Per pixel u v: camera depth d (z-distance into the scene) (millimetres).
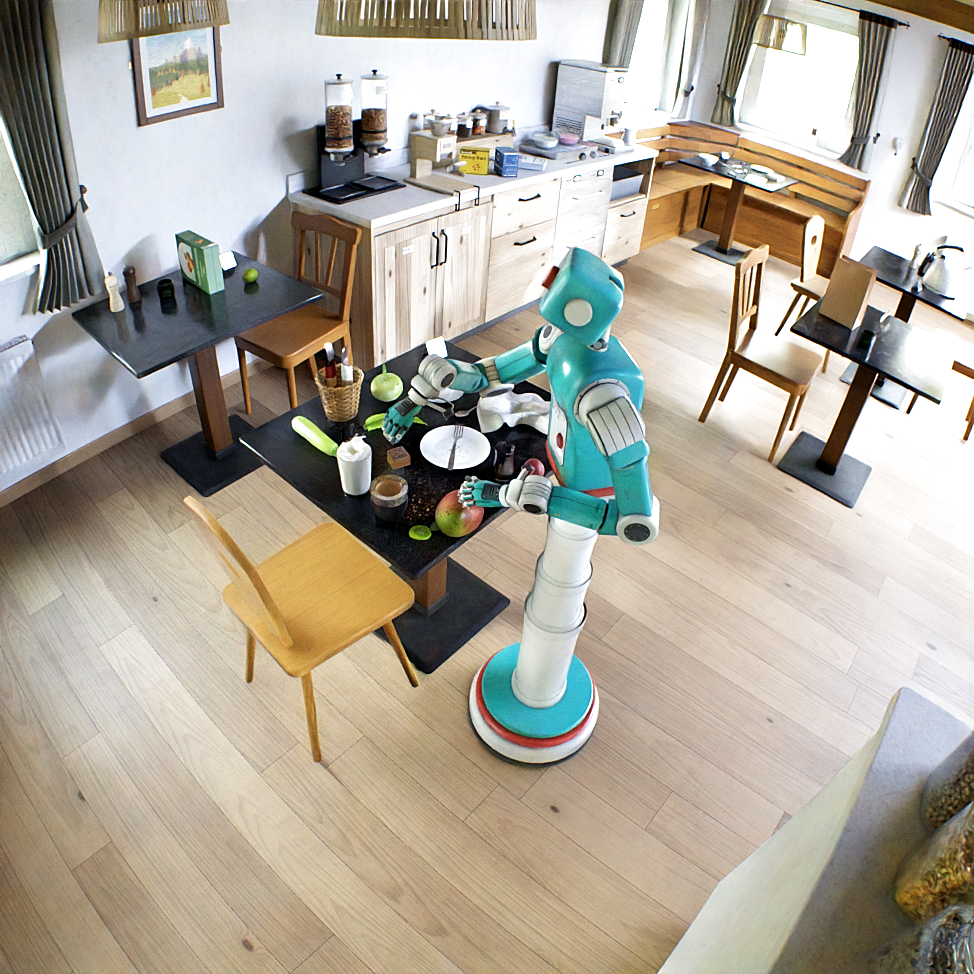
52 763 1717
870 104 4436
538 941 1503
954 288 3137
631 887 1622
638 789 1853
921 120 4279
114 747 1798
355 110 3022
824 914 673
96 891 1453
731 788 1855
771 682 2156
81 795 1660
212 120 2482
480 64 3462
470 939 1499
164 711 1920
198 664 2068
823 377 3807
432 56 3180
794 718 2045
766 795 1834
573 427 1223
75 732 1812
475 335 3815
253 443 1759
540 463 1722
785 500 2896
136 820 1636
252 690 2019
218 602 2270
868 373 2690
